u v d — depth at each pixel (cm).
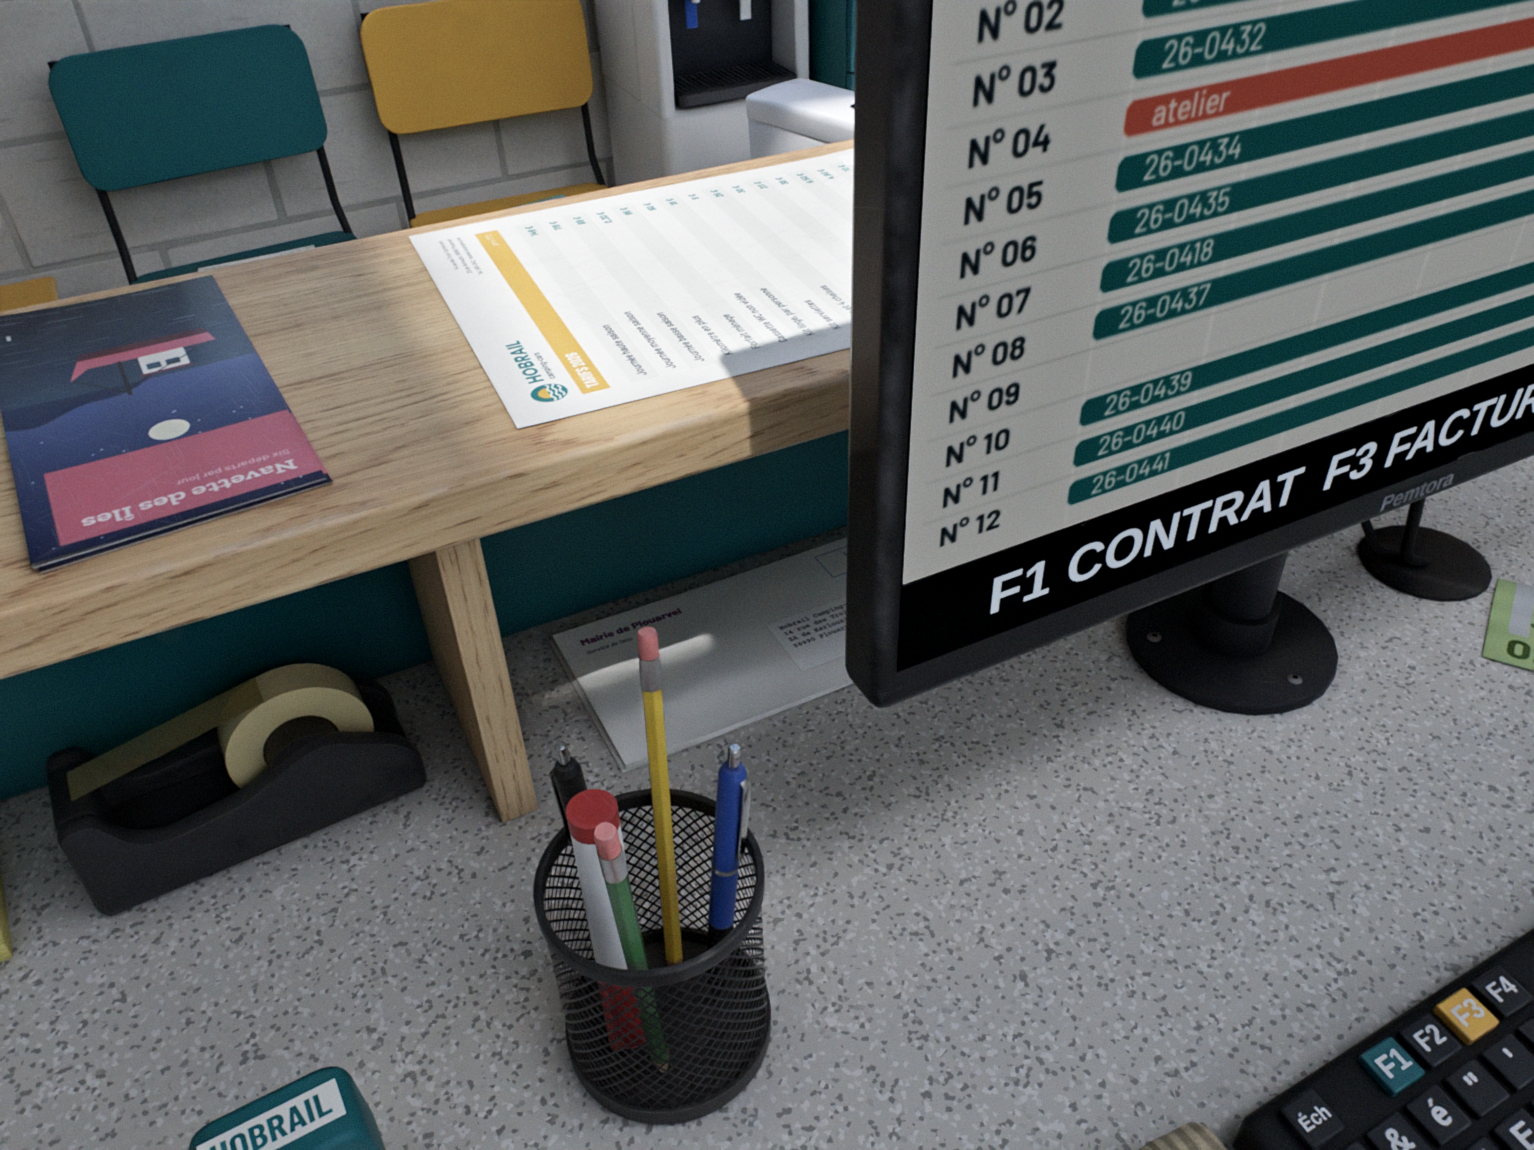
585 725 62.8
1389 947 51.4
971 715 62.7
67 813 51.8
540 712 63.7
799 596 70.0
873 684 43.3
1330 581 70.5
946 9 29.5
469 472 45.4
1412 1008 46.8
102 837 51.6
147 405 49.3
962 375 36.4
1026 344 36.9
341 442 47.3
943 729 62.0
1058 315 36.9
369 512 43.9
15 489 45.2
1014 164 33.0
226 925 53.7
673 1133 45.9
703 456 49.3
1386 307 44.1
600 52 243.9
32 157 213.4
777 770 60.1
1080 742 61.1
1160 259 37.5
